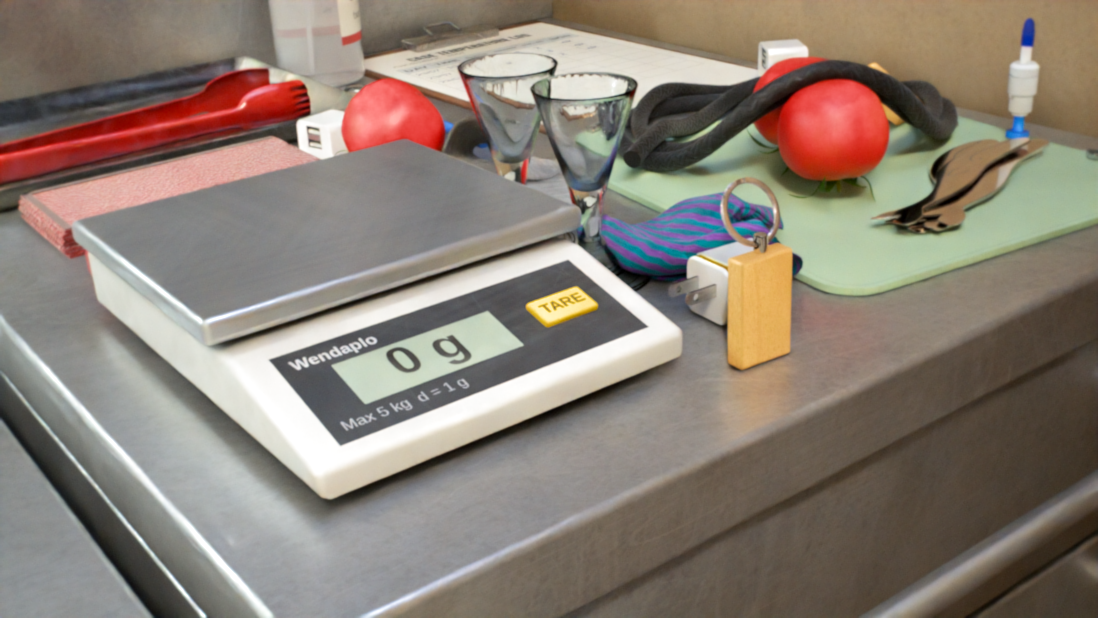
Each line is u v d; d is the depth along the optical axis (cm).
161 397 55.5
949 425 60.5
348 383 49.2
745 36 110.9
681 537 49.1
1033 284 61.8
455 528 45.2
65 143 83.6
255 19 107.1
